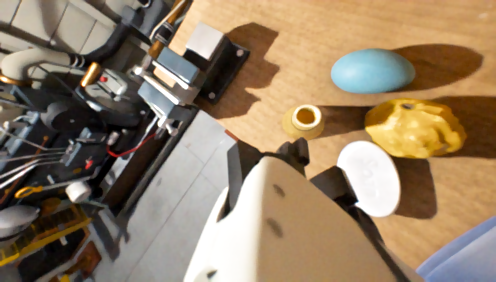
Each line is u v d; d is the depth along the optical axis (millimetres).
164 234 1423
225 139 1312
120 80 1087
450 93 257
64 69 1243
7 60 933
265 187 74
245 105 355
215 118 378
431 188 253
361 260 70
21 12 1021
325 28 317
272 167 88
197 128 1417
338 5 314
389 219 263
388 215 240
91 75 1099
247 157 108
